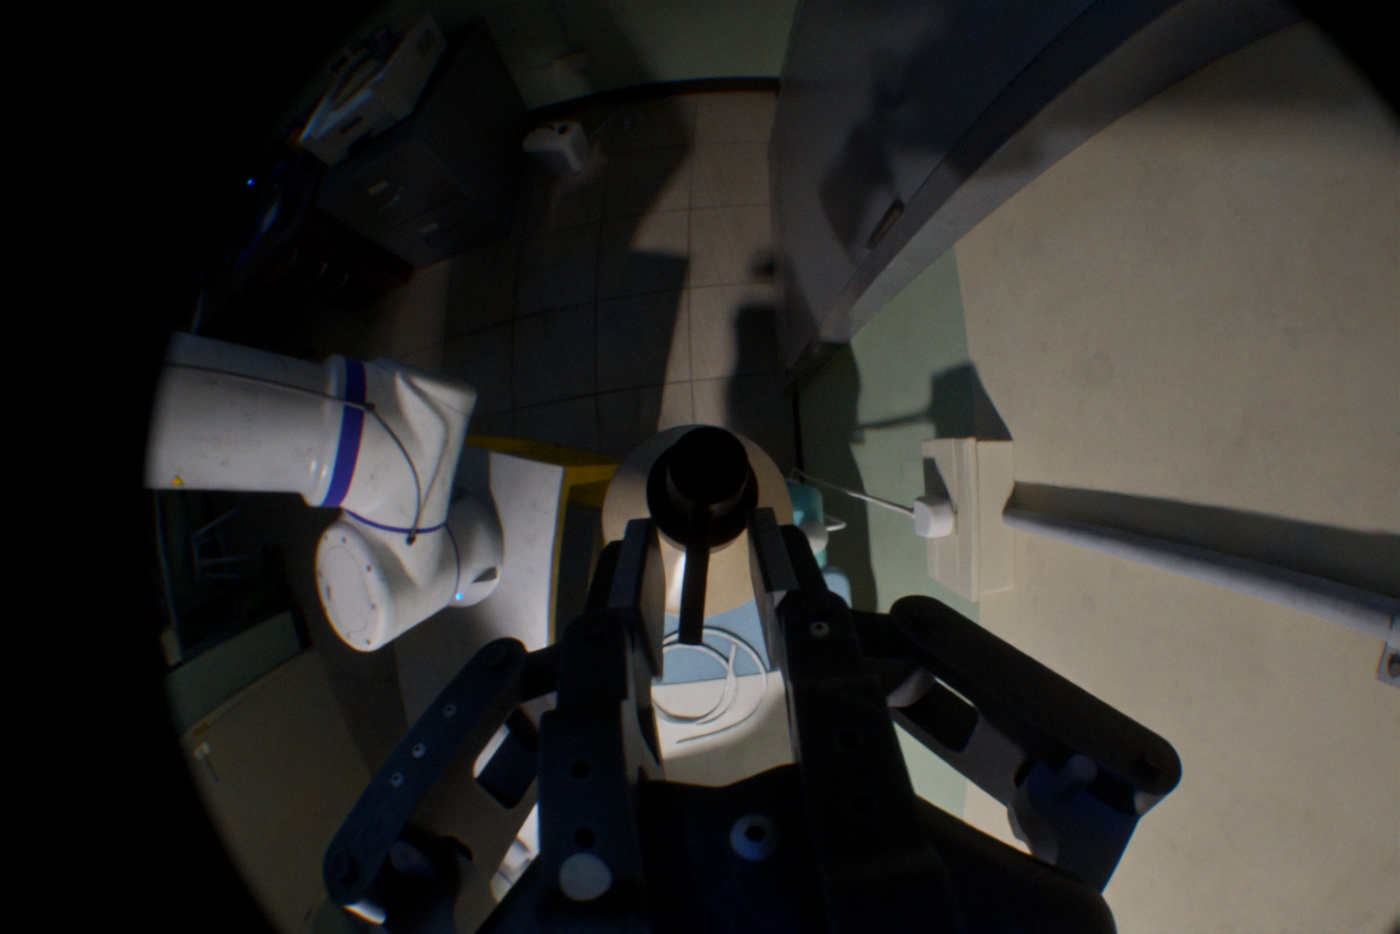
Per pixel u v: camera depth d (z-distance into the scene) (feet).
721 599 0.446
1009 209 0.839
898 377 1.735
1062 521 0.843
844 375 2.526
